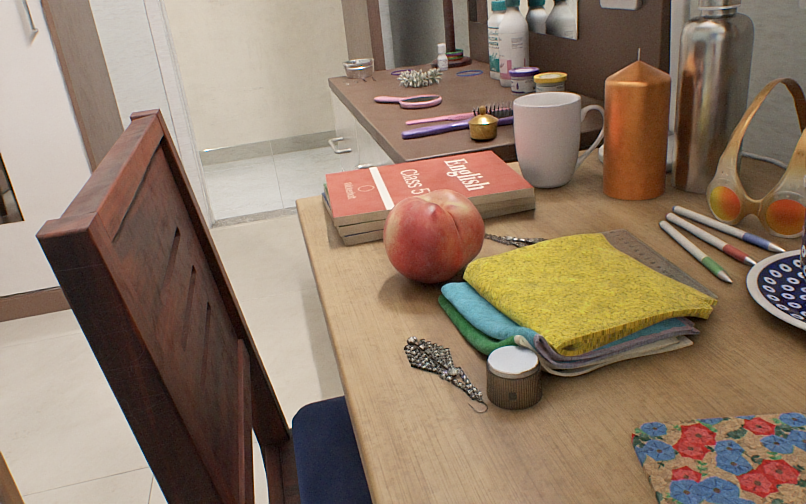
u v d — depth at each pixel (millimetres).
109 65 2702
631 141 729
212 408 599
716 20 684
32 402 1873
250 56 3959
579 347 449
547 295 501
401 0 2621
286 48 3988
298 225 2972
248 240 2865
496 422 424
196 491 477
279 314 2208
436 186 770
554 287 513
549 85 1207
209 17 3829
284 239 2832
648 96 706
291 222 3018
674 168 771
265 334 2094
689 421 399
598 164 891
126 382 433
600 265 539
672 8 836
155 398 442
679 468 365
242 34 3903
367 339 534
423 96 1354
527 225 720
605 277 519
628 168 743
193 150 2917
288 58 4012
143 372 433
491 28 1466
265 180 3687
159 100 2795
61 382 1956
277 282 2441
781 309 484
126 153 565
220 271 816
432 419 433
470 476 382
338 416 874
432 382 471
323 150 4172
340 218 711
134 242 514
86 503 1477
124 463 1589
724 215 668
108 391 1885
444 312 562
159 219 623
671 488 353
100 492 1505
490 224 734
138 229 538
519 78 1297
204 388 594
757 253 603
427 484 380
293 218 3065
